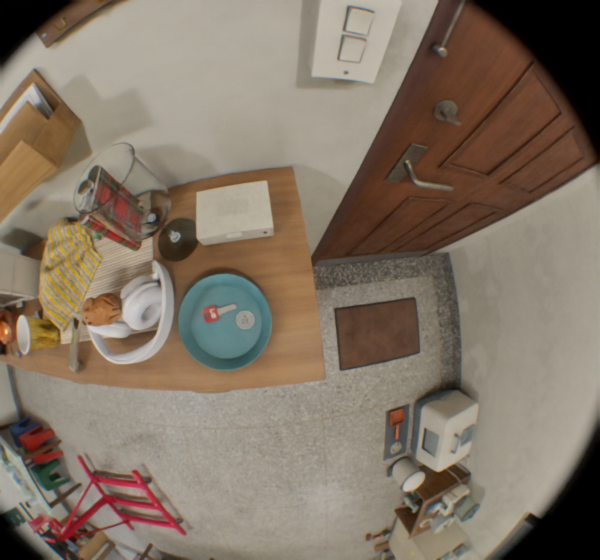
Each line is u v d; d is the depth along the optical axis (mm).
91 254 322
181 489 1147
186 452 1197
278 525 1086
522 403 497
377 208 568
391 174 385
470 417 817
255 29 103
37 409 1212
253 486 1155
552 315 385
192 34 95
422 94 168
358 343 1265
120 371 303
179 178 351
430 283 1304
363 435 1191
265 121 251
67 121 120
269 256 320
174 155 287
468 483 678
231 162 337
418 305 1289
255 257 320
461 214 585
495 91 89
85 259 321
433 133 243
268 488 1151
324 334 1284
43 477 726
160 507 1003
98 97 126
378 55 108
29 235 319
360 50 106
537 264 480
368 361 1250
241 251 322
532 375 475
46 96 69
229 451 1199
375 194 485
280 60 149
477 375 945
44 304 261
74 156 197
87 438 1194
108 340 310
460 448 789
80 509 1002
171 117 209
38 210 261
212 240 309
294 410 1230
